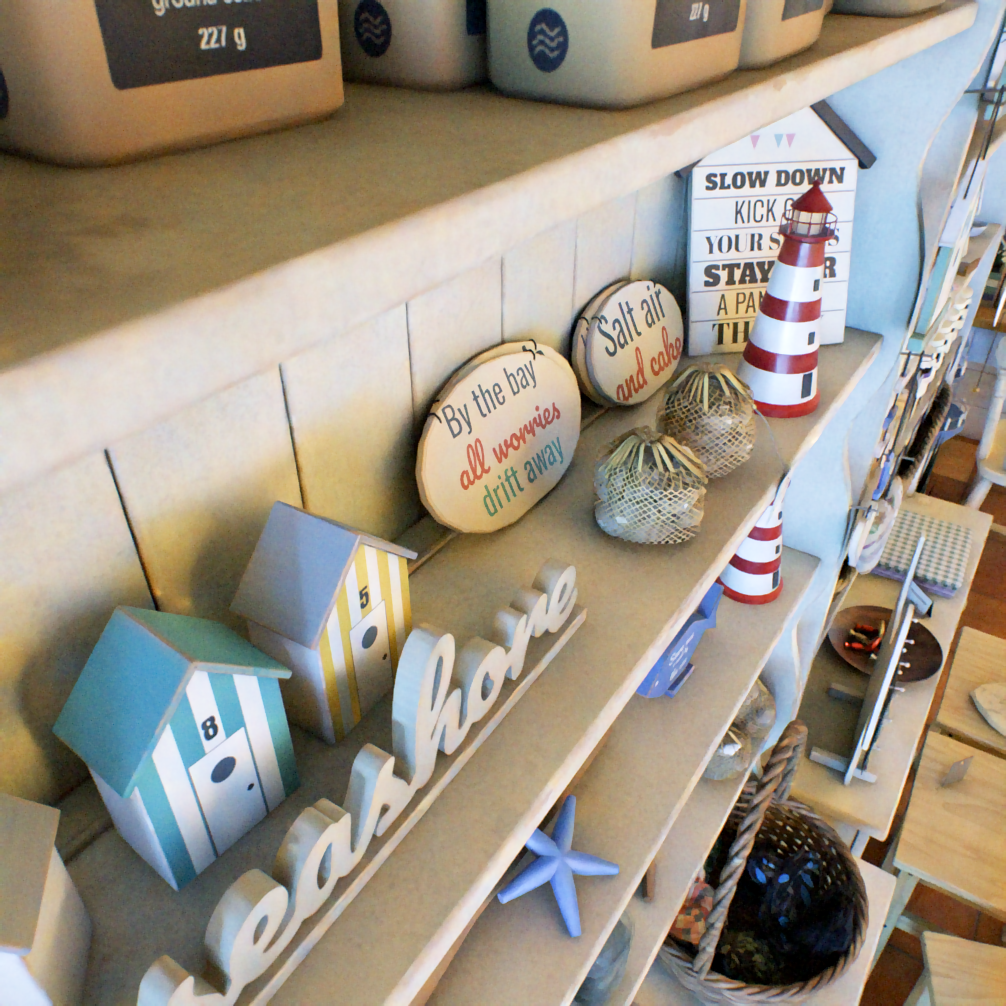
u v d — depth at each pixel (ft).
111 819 1.274
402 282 0.640
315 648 1.279
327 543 1.308
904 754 4.973
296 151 0.803
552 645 1.598
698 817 3.553
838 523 3.327
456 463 1.825
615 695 1.542
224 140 0.829
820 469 3.257
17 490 0.439
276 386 1.464
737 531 1.955
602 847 2.372
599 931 2.176
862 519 3.227
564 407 2.131
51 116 0.703
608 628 1.684
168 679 1.078
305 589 1.301
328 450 1.635
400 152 0.802
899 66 2.482
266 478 1.517
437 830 1.311
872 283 2.819
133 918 1.193
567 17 0.942
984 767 5.217
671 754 2.636
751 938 3.779
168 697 1.070
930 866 4.671
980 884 4.586
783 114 1.248
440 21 1.022
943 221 3.027
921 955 5.730
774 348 2.325
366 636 1.415
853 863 3.870
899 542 6.420
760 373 2.374
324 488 1.663
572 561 1.858
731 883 3.198
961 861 4.697
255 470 1.488
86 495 1.219
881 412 3.487
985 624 8.416
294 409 1.520
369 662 1.450
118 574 1.312
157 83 0.743
